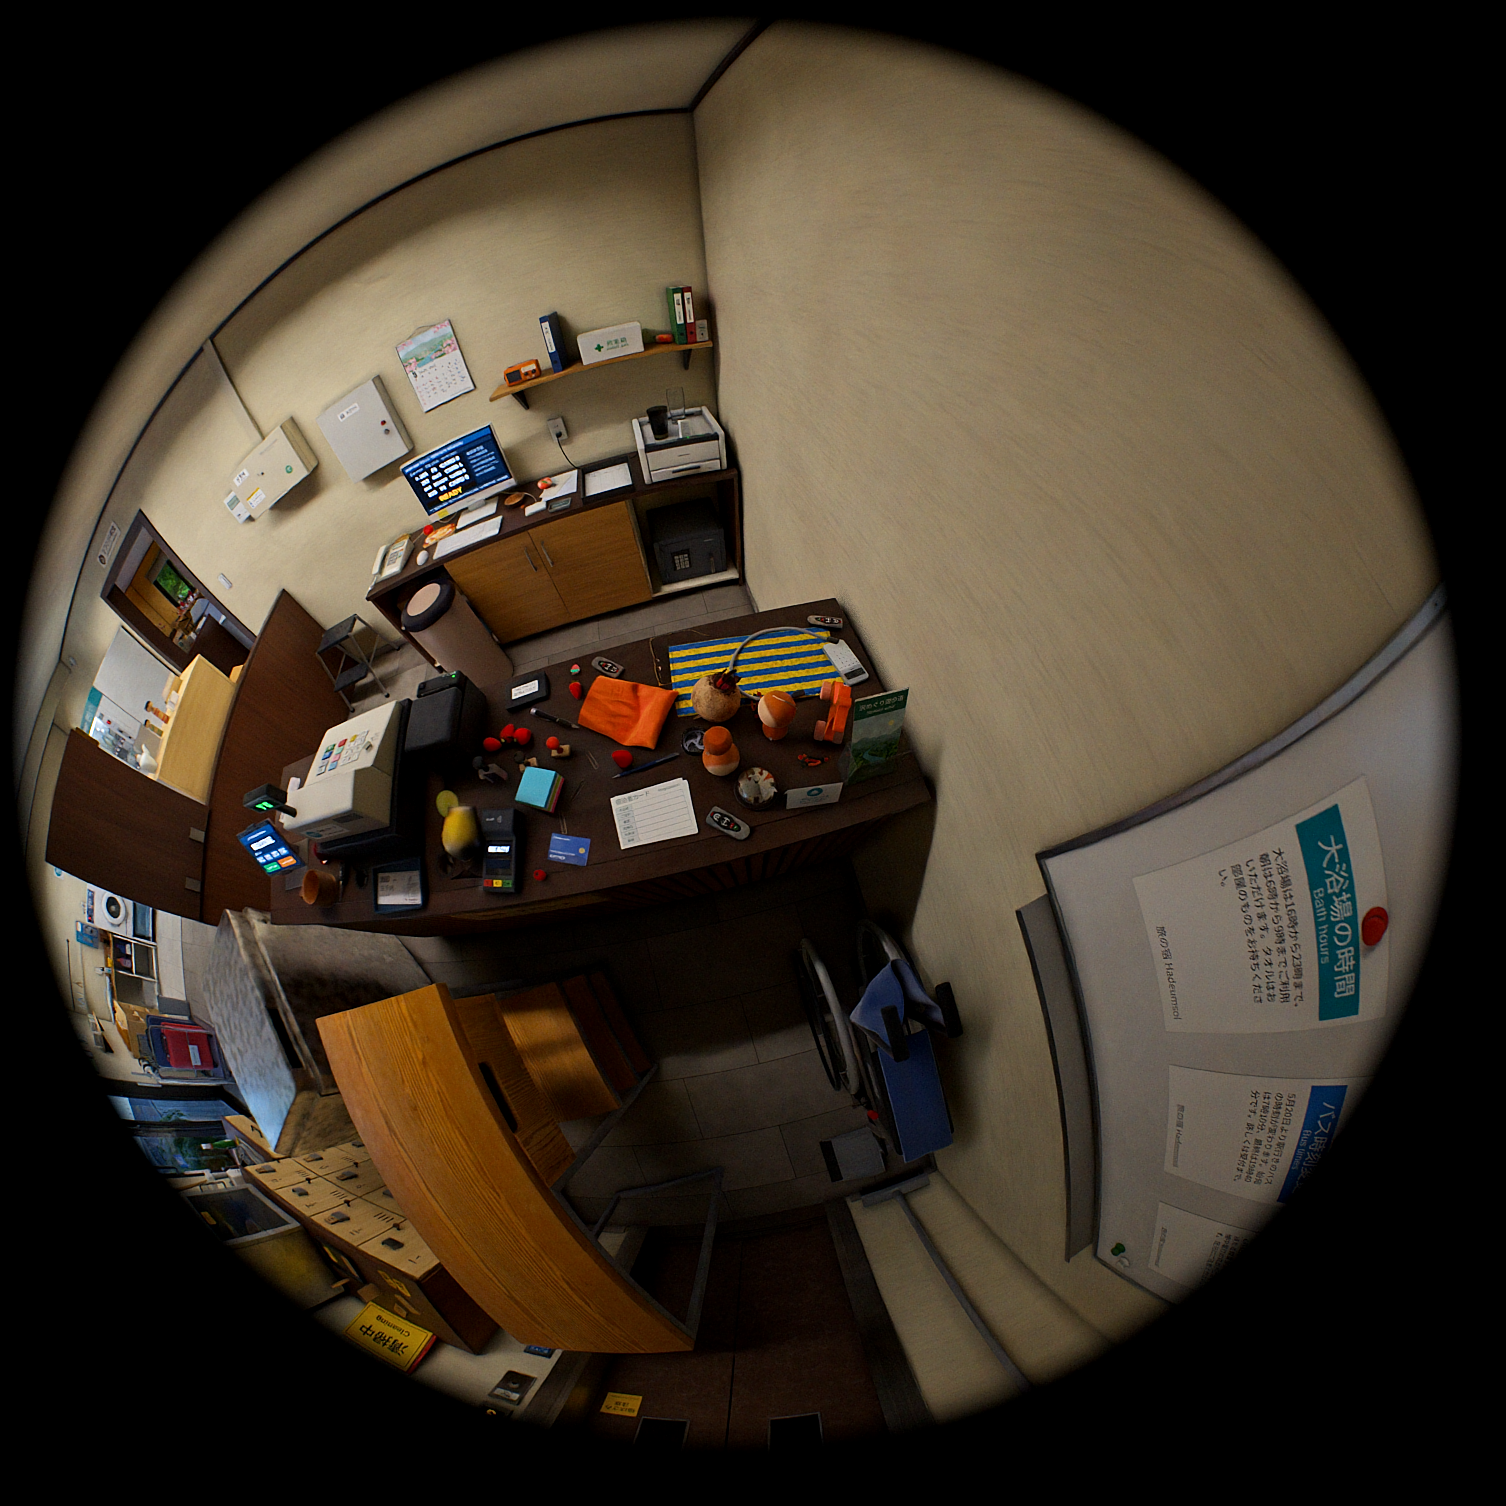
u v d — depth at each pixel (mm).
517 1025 928
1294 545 75
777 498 1251
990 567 463
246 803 438
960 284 244
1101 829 347
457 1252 230
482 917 906
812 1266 587
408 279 536
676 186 556
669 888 1101
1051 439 278
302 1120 349
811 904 1514
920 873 923
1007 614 461
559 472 1695
